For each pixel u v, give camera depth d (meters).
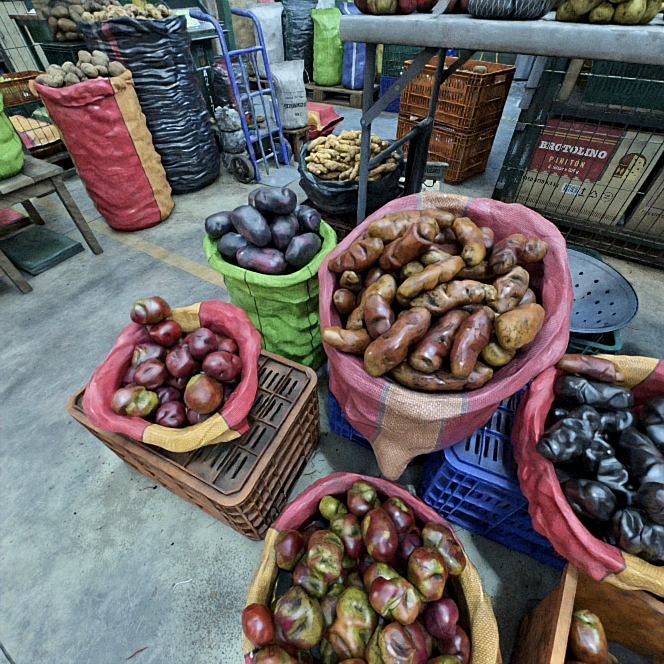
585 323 1.006
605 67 1.370
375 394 0.495
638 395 0.655
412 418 0.523
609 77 1.385
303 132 2.567
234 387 0.742
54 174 1.463
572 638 0.503
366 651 0.531
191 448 0.621
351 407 0.581
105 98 1.486
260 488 0.714
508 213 0.656
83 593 0.787
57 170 1.467
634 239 1.648
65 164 2.668
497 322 0.455
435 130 2.209
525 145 1.598
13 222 1.948
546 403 0.628
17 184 1.366
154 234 1.906
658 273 1.617
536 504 0.575
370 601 0.555
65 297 1.534
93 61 1.525
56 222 2.018
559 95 1.498
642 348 1.291
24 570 0.818
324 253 0.855
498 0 0.635
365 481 0.757
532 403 0.625
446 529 0.664
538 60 1.339
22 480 0.969
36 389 1.187
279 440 0.724
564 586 0.536
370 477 0.786
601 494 0.506
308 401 0.855
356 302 0.622
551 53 0.617
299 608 0.568
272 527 0.715
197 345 0.686
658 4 0.571
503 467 0.681
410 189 1.417
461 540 0.857
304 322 0.977
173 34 1.741
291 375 0.844
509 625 0.741
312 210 0.929
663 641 0.538
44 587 0.794
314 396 0.862
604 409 0.630
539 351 0.485
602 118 1.439
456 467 0.680
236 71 2.459
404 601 0.546
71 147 1.579
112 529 0.881
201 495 0.705
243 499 0.642
